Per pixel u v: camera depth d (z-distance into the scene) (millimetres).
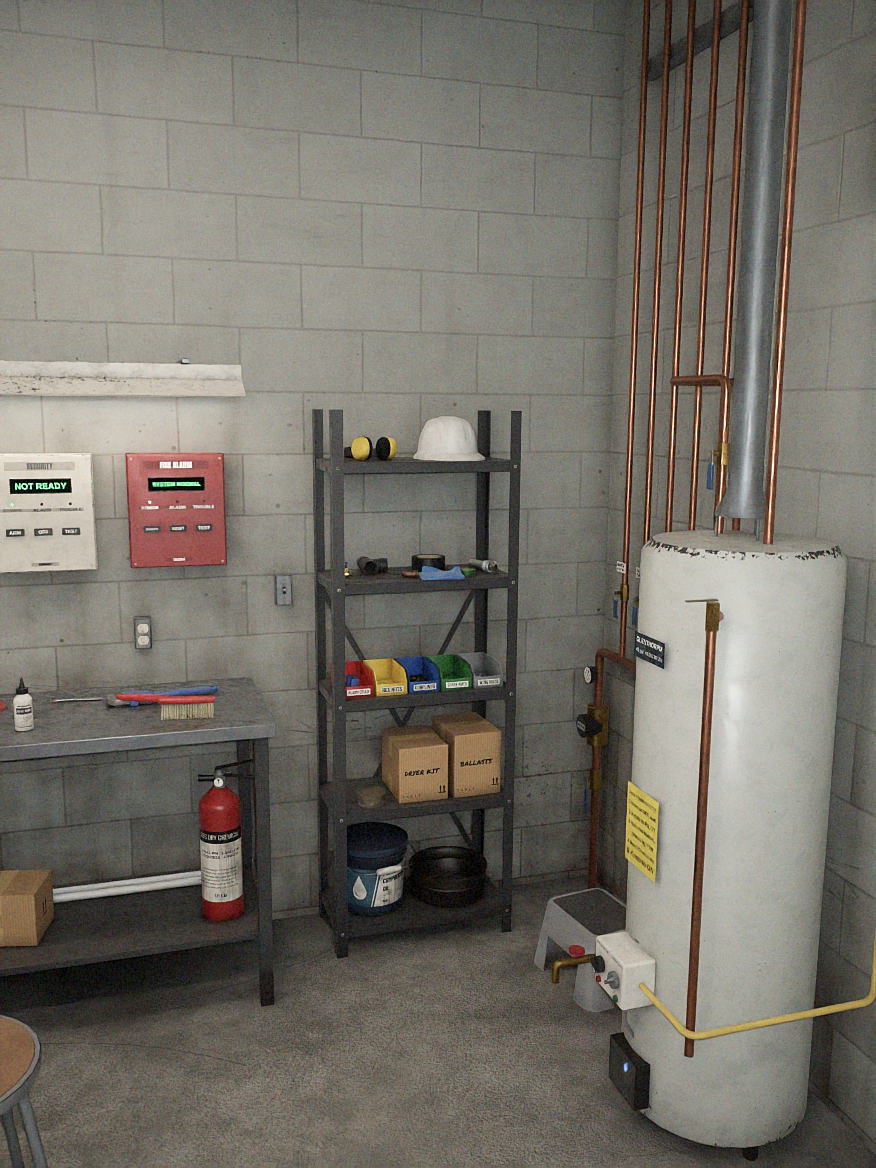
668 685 2327
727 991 2352
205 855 3102
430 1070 2805
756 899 2309
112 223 3100
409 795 3399
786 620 2203
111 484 3223
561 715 3844
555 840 3926
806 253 2595
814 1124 2602
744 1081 2386
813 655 2240
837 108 2462
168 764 3424
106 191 3080
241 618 3417
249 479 3350
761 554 2198
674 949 2395
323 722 3557
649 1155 2490
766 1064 2387
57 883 3377
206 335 3235
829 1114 2640
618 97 3516
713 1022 2373
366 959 3369
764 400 2319
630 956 2454
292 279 3287
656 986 2448
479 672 3598
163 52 3065
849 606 2500
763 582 2186
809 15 2544
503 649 3727
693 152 3070
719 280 2969
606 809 3831
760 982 2346
